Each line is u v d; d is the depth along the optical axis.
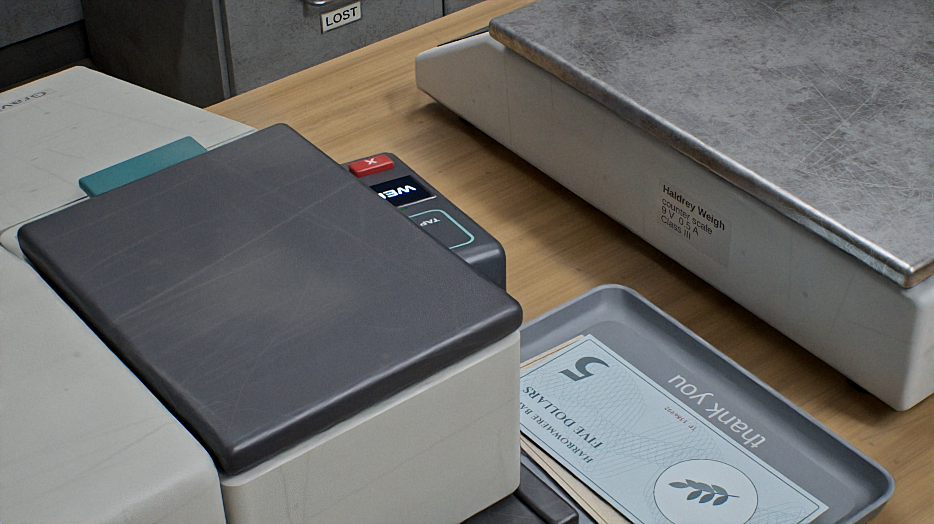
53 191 0.576
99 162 0.597
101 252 0.516
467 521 0.528
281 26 2.402
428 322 0.483
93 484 0.431
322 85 0.964
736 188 0.732
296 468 0.460
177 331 0.482
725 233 0.749
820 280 0.707
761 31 0.812
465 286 0.497
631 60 0.790
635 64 0.787
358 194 0.540
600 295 0.774
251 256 0.512
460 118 0.925
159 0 2.483
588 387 0.725
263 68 2.419
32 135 0.645
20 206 0.568
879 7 0.830
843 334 0.709
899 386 0.692
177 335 0.481
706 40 0.805
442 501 0.513
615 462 0.686
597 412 0.712
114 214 0.533
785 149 0.723
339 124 0.928
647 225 0.798
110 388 0.464
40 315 0.495
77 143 0.624
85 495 0.427
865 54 0.791
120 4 2.624
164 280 0.503
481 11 1.036
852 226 0.674
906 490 0.681
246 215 0.531
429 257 0.510
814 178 0.703
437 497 0.510
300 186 0.544
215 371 0.467
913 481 0.685
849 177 0.703
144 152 0.598
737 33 0.810
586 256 0.820
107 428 0.450
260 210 0.533
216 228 0.525
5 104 0.694
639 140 0.776
